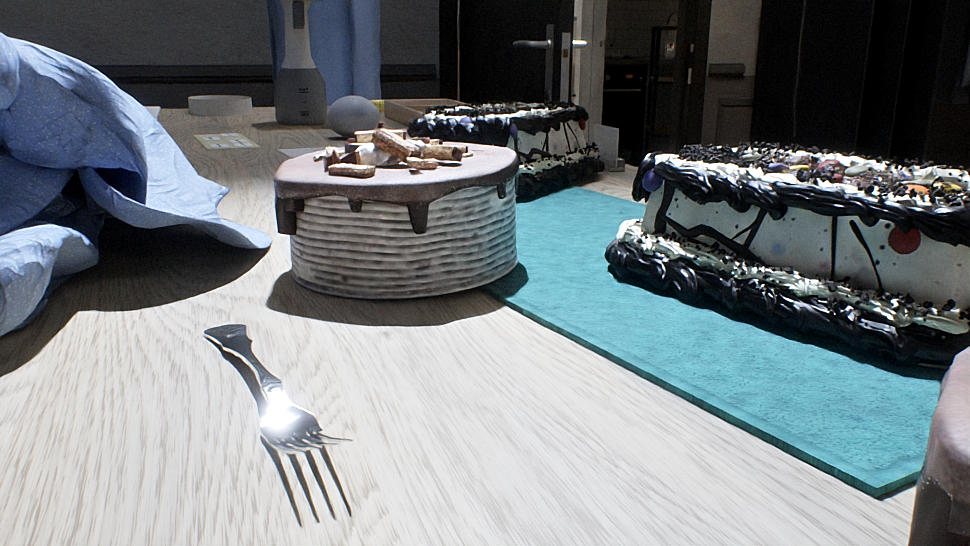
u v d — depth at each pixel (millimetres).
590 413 351
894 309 390
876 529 270
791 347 417
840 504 285
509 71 2507
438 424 340
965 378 207
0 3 2539
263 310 478
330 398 364
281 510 278
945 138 3723
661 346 417
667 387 375
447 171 491
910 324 390
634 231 530
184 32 2724
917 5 2989
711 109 3433
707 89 3403
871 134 3047
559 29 2113
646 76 6271
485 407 356
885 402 355
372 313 474
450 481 297
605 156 998
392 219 478
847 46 2900
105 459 310
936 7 2933
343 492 289
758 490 293
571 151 887
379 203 476
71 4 2600
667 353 408
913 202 402
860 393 364
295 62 1428
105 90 494
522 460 312
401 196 469
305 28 1428
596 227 675
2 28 2558
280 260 583
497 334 443
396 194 468
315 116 1439
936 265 390
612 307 476
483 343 430
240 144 1168
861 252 416
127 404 356
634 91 6214
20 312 398
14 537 262
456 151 506
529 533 266
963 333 380
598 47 4482
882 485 289
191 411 350
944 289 389
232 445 321
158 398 362
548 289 509
